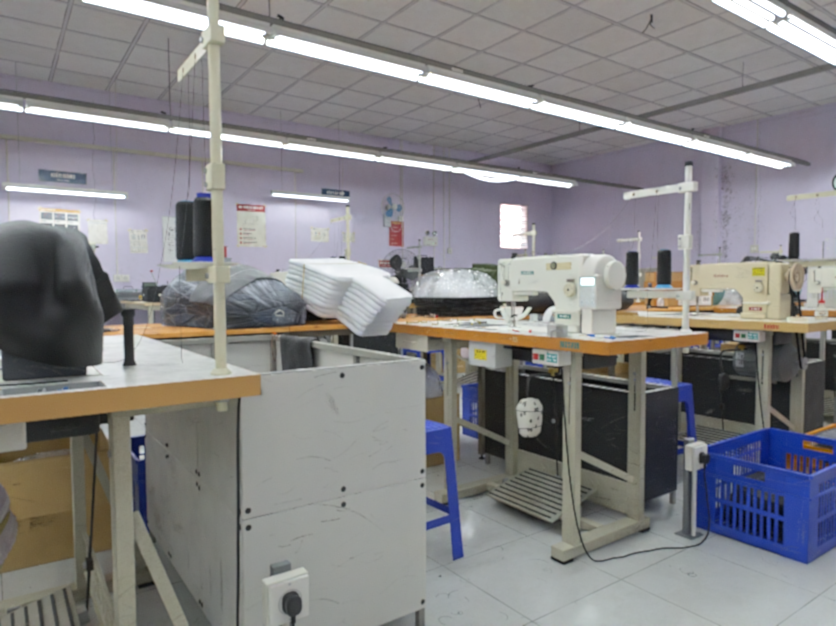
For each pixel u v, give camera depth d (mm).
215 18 1092
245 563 1298
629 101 7795
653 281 4662
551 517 2196
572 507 1986
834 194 2844
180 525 1746
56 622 1429
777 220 8499
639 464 2184
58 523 1999
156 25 5461
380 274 2682
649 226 10158
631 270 2204
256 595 1316
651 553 2041
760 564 1957
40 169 6901
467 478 2848
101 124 7245
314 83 7040
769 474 2038
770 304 2788
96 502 2032
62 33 5615
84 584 1734
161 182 7667
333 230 9122
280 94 7436
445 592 1789
